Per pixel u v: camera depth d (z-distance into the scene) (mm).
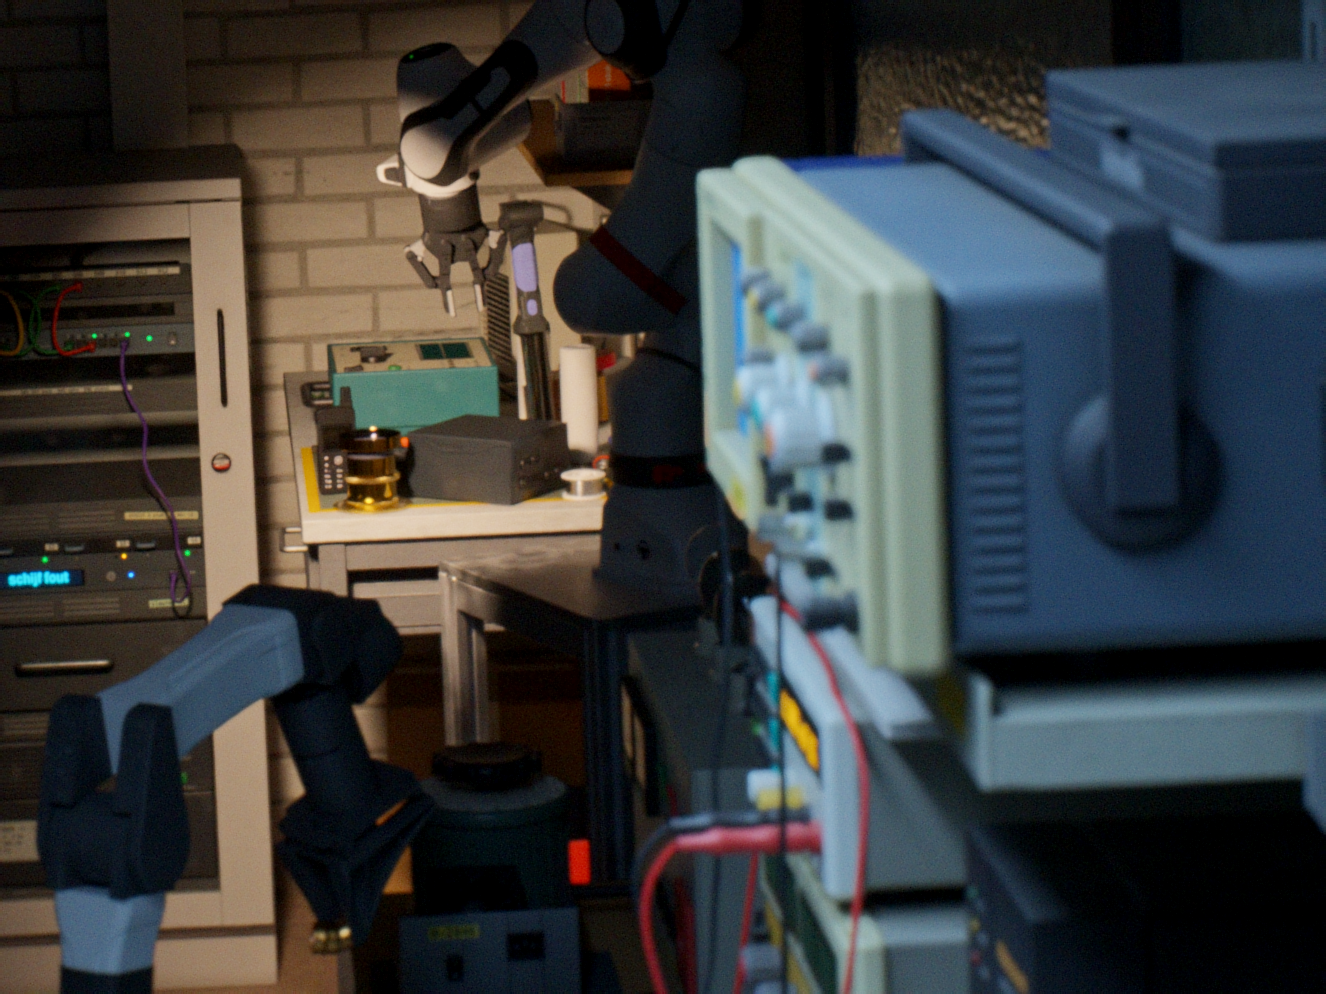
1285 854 1412
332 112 6270
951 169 1498
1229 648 1285
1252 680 1243
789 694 1713
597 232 4548
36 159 6163
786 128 5013
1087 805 1634
